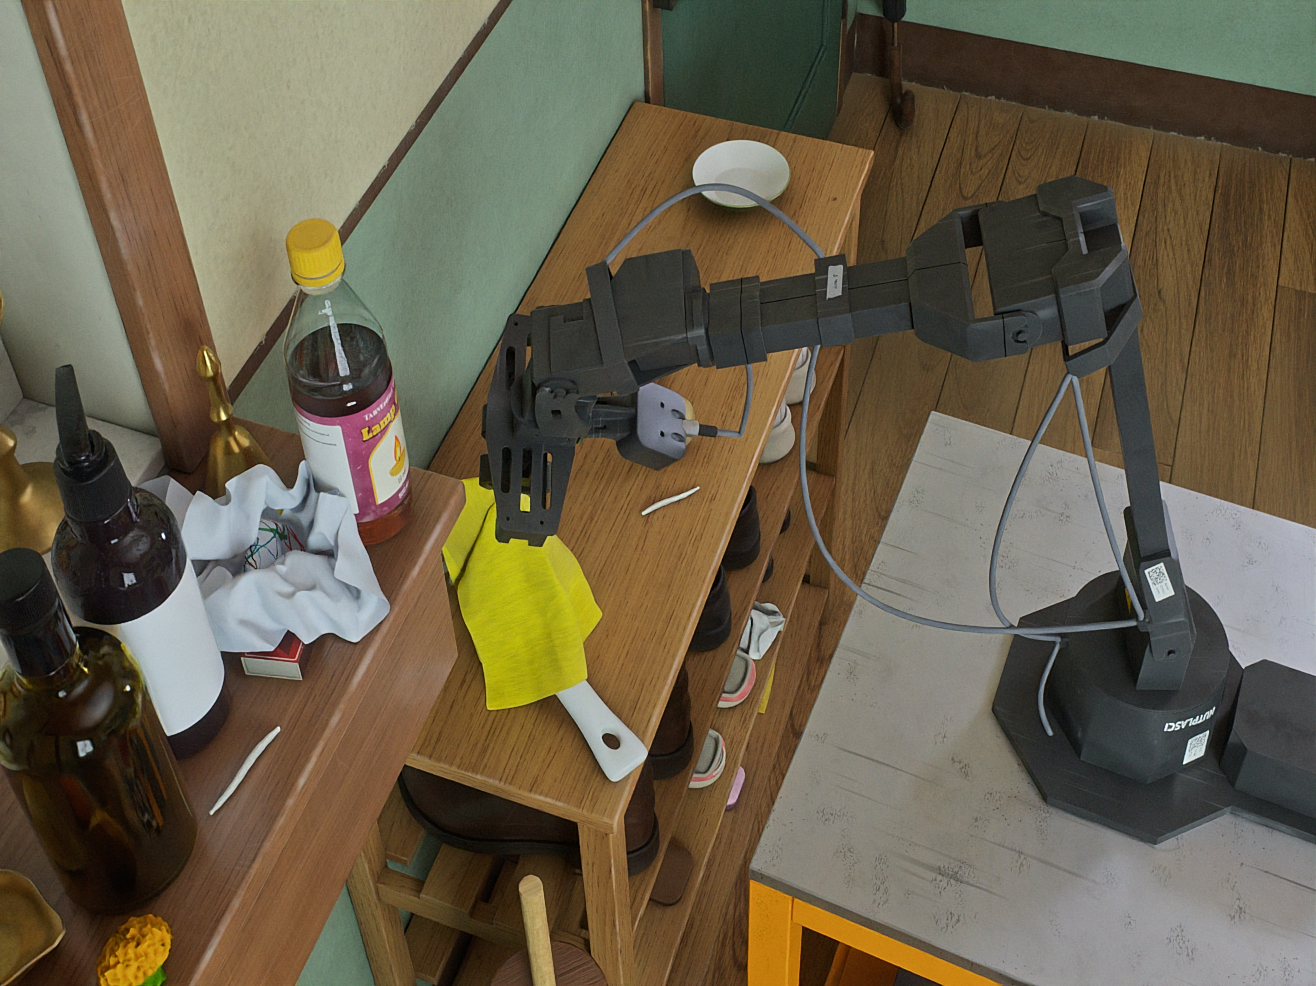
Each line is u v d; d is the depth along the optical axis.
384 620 0.965
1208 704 1.166
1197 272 2.701
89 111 0.873
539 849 1.453
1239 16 2.770
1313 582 1.332
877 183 2.886
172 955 0.826
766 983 1.272
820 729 1.252
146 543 0.815
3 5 0.853
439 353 1.451
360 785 0.999
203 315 1.022
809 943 1.926
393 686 1.019
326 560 0.963
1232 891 1.151
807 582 2.213
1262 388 2.516
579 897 1.669
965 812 1.200
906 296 0.975
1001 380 2.546
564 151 1.659
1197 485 2.388
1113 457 2.430
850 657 1.296
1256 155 2.905
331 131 1.180
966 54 3.004
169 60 0.971
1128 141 2.945
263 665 0.934
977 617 1.319
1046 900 1.150
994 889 1.157
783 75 2.565
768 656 1.864
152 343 0.975
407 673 1.037
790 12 2.526
